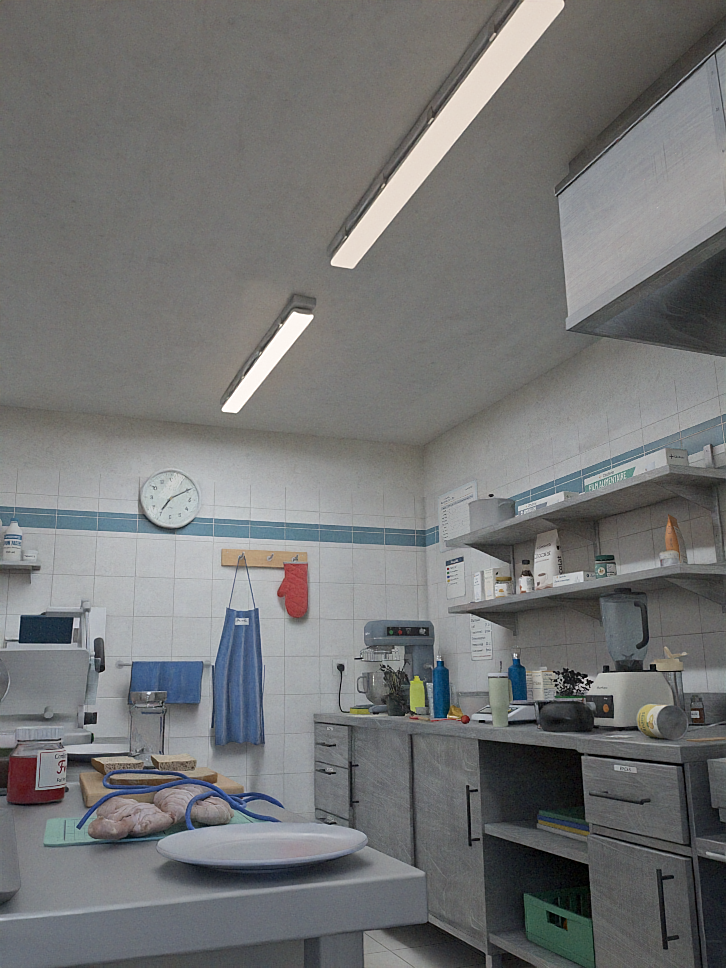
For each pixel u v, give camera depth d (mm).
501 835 2748
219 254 2804
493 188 2452
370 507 4895
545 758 2995
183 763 1278
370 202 2452
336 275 2963
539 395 3960
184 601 4378
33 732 1143
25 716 2160
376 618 4753
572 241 2235
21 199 2464
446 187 2444
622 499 3072
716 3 1780
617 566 3346
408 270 2935
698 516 2958
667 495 3017
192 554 4449
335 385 4058
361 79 1997
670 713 2120
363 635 4701
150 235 2677
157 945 609
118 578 4281
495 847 2849
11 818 935
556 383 3837
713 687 2834
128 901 613
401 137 2215
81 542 4254
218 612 4430
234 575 4507
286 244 2748
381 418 4576
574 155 2301
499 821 2875
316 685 4537
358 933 683
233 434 4686
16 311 3200
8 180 2370
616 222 2065
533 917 2648
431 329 3431
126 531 4349
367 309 3238
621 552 3330
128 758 1322
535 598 3348
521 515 3477
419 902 687
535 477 3941
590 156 2176
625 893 2060
